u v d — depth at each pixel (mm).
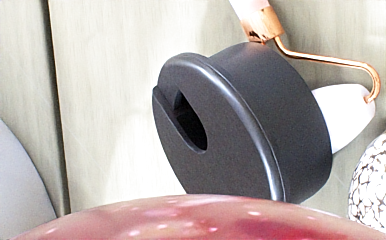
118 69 350
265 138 265
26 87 380
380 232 72
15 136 390
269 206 70
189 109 305
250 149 268
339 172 305
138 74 345
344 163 303
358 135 298
